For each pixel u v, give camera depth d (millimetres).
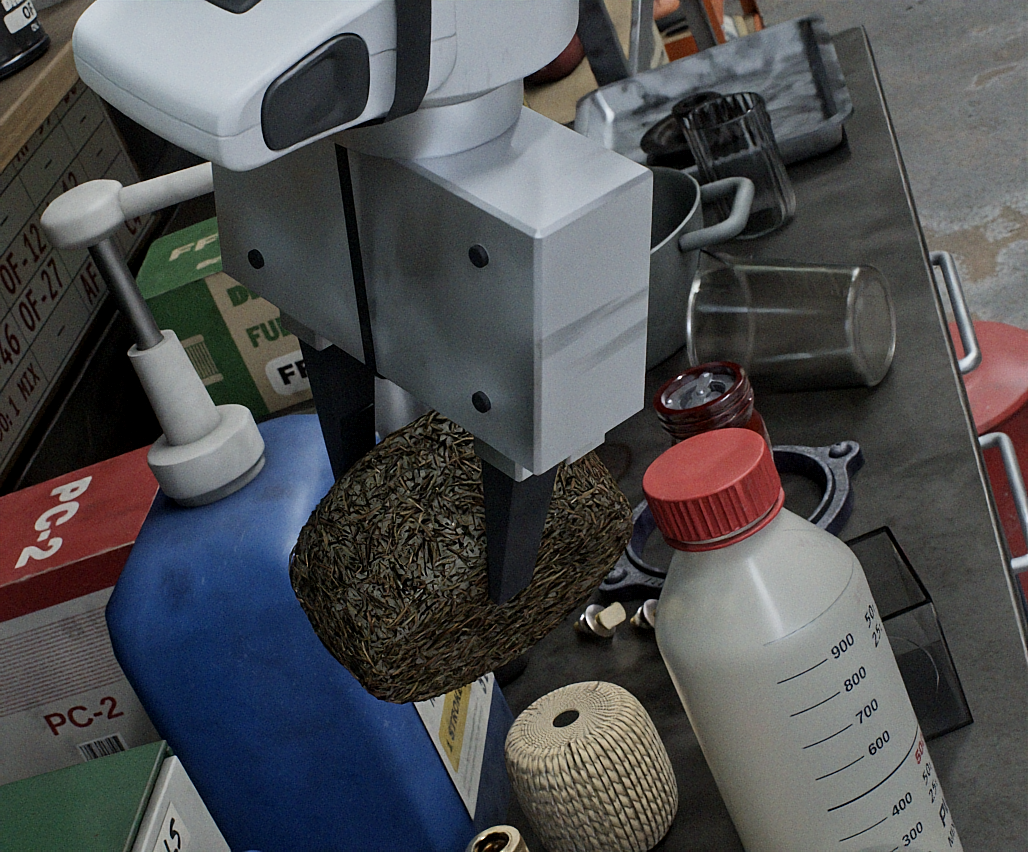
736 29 4533
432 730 986
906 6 4843
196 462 964
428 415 651
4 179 1636
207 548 944
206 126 471
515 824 1064
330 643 667
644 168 530
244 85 468
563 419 551
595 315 540
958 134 4029
